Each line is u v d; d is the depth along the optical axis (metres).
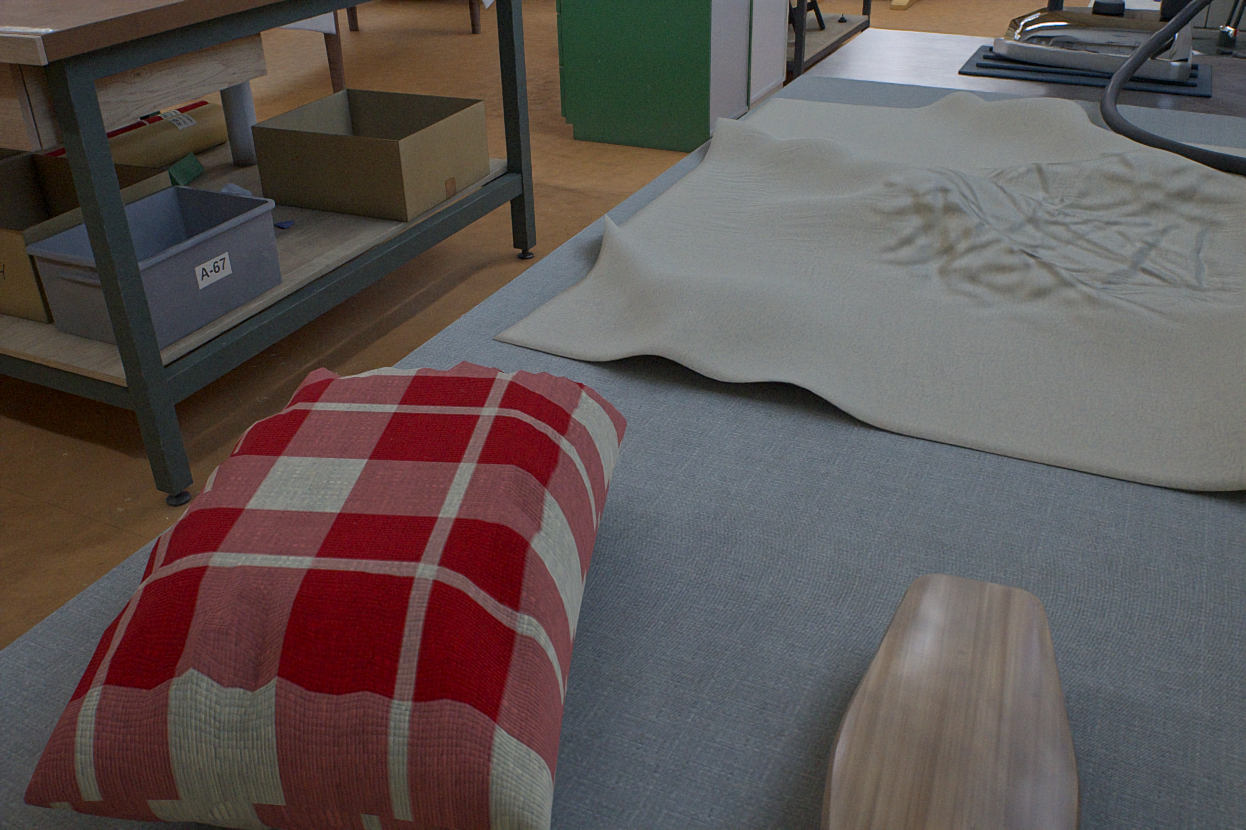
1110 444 0.519
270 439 0.377
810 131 0.992
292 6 2.091
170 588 0.315
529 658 0.314
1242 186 0.772
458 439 0.374
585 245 0.762
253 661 0.301
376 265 2.501
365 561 0.316
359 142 2.581
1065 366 0.588
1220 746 0.357
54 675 0.400
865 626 0.414
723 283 0.633
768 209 0.793
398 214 2.634
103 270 1.852
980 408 0.553
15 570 1.927
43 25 1.621
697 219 0.799
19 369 2.120
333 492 0.348
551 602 0.334
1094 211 0.792
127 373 1.957
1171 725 0.366
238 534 0.329
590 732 0.372
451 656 0.296
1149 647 0.399
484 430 0.379
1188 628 0.407
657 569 0.448
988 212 0.760
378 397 0.401
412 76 5.191
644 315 0.627
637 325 0.625
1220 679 0.384
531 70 5.229
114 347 2.082
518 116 2.922
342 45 5.896
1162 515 0.470
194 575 0.316
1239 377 0.528
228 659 0.299
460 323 0.657
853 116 1.035
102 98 1.828
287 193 2.745
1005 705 0.320
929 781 0.296
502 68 2.876
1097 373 0.580
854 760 0.304
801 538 0.464
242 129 3.027
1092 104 1.065
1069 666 0.392
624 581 0.442
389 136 3.019
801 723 0.373
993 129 0.954
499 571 0.325
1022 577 0.437
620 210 0.822
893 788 0.295
